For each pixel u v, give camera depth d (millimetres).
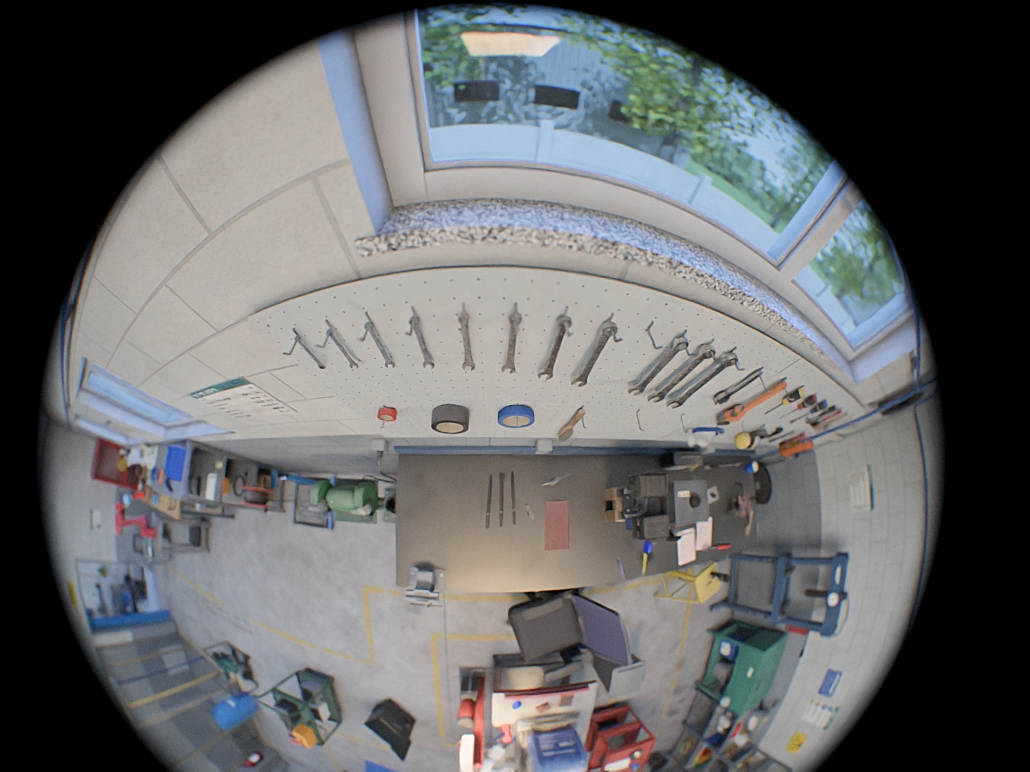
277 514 2140
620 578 1225
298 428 972
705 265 241
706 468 1347
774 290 261
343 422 929
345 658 1811
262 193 109
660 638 1866
